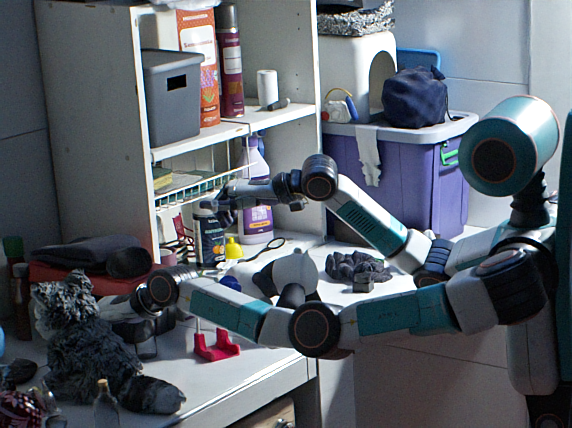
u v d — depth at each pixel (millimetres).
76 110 2881
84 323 2509
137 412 2484
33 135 2910
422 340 3757
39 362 2708
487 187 2363
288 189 2779
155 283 2544
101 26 2775
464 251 2832
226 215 2840
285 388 2719
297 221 3445
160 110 2876
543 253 2375
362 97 3318
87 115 2871
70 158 2934
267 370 2665
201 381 2615
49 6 2821
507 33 3337
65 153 2936
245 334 2490
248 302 2500
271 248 3319
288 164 3400
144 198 2872
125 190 2890
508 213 3500
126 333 2780
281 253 3295
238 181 2804
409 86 3256
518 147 2325
